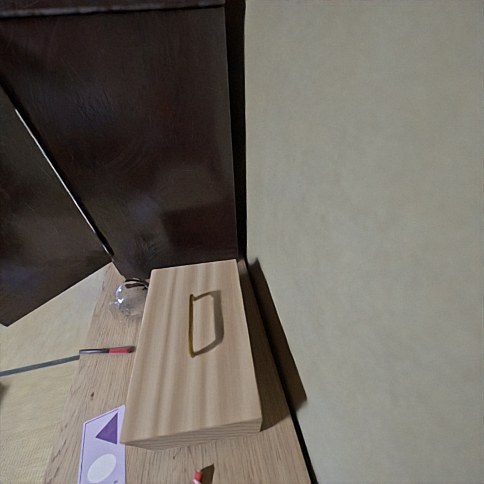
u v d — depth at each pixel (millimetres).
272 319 503
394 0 108
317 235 225
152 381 337
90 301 1802
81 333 1608
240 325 395
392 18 110
